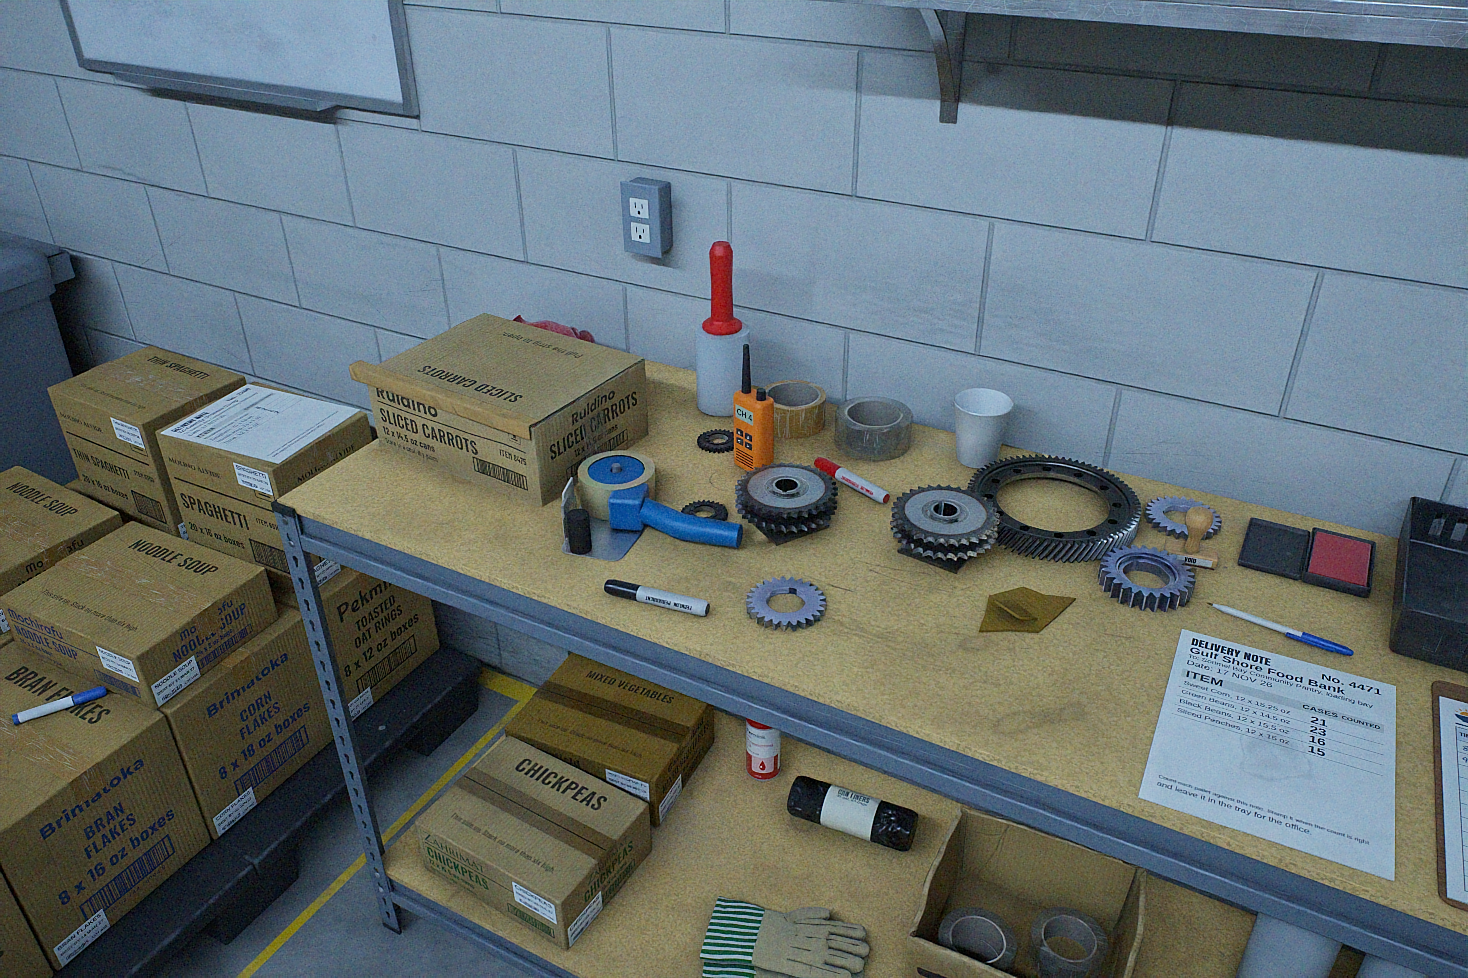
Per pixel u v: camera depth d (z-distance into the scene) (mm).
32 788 1695
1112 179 1417
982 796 1139
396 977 1917
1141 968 1737
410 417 1577
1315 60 1252
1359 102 1250
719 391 1696
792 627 1280
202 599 1900
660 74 1661
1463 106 1206
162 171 2337
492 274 2015
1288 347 1408
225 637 1932
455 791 1905
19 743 1776
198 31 2076
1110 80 1365
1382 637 1261
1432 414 1363
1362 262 1323
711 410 1717
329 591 2107
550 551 1421
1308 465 1465
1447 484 1392
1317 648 1246
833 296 1694
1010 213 1502
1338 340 1376
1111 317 1501
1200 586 1345
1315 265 1349
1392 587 1339
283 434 2045
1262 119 1304
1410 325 1329
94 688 1857
